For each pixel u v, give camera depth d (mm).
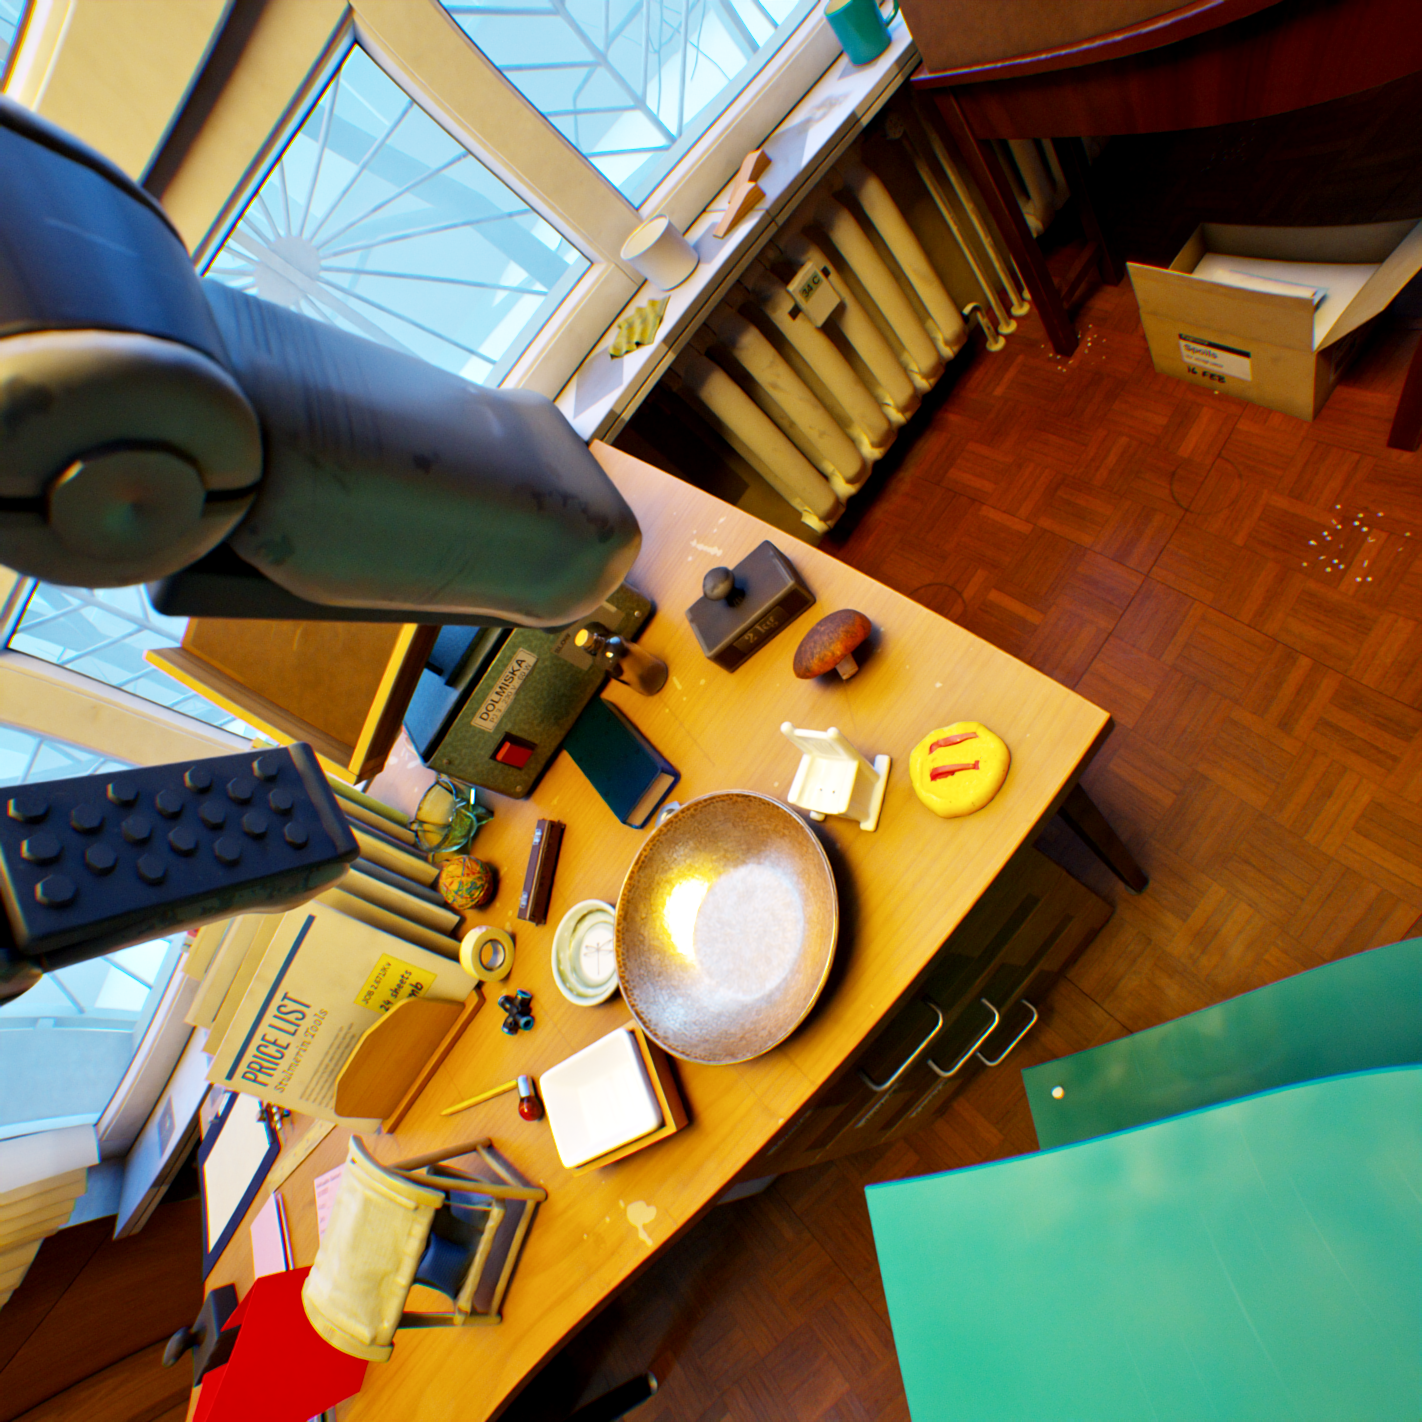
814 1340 1016
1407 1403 286
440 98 803
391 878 783
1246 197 1258
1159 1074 886
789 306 1151
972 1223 408
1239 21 660
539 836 727
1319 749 910
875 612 614
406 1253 505
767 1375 1032
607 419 1017
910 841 524
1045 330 1382
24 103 622
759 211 983
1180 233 1330
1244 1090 810
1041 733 492
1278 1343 305
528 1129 638
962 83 898
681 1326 1157
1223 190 1296
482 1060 708
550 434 52
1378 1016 751
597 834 720
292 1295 605
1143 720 1102
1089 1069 950
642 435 1290
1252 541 1067
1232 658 1037
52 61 618
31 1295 1197
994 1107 1023
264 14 679
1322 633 954
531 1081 650
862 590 630
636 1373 1166
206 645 679
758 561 662
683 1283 1194
